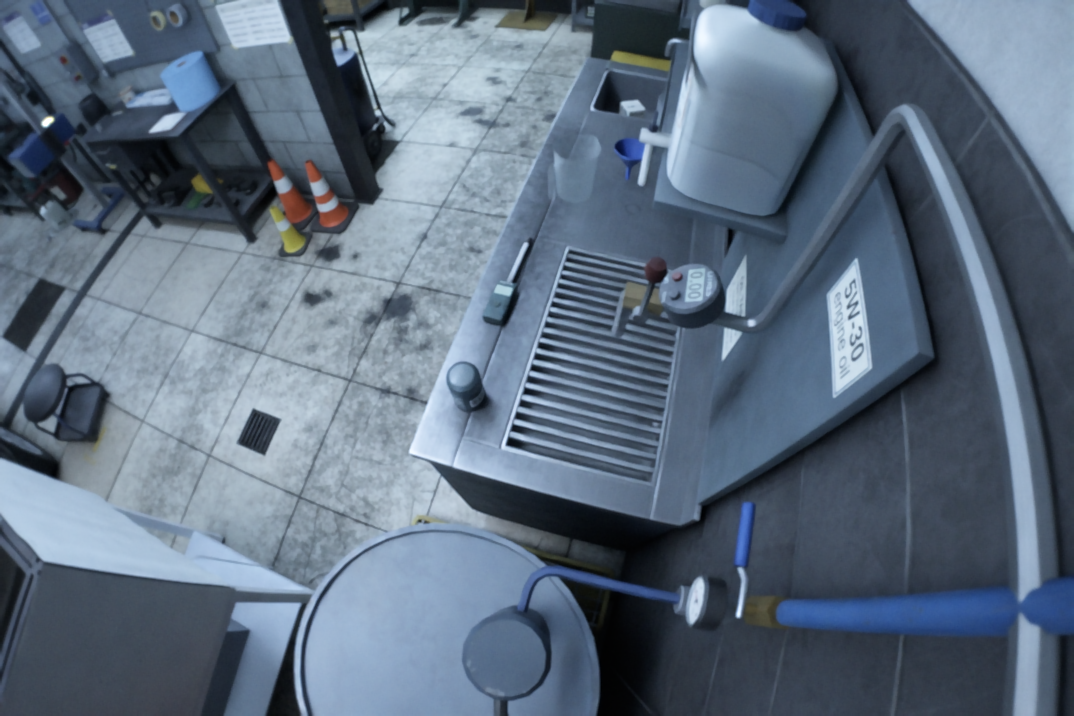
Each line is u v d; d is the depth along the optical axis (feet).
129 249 8.414
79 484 5.820
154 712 2.225
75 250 8.584
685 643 2.391
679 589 1.560
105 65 5.933
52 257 8.550
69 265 8.338
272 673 4.215
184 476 6.016
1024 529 0.438
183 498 5.853
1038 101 0.636
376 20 13.476
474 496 4.479
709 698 1.783
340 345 7.097
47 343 7.210
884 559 1.008
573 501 3.152
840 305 1.455
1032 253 0.670
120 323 7.408
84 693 1.653
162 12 4.901
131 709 2.012
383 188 8.819
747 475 2.067
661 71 5.823
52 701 1.420
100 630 1.826
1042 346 0.627
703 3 2.250
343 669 2.286
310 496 5.969
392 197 8.678
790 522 1.651
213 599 2.940
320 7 5.376
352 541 5.705
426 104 10.326
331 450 6.291
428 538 2.677
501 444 3.322
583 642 2.400
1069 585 0.334
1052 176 0.619
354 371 6.890
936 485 0.889
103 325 7.400
